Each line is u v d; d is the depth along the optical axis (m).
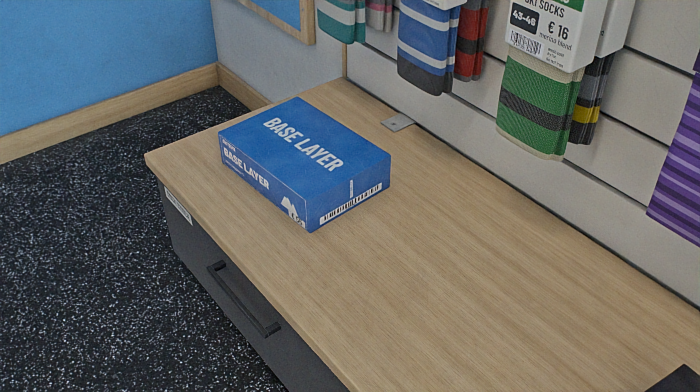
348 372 0.824
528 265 0.963
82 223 1.482
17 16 1.511
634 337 0.863
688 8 0.747
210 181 1.115
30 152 1.682
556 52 0.766
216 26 1.830
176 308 1.293
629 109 0.863
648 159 0.870
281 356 1.033
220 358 1.203
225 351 1.215
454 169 1.138
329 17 1.126
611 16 0.760
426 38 0.950
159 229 1.467
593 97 0.838
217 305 1.299
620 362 0.833
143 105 1.818
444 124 1.179
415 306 0.905
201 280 1.242
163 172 1.134
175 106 1.853
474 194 1.087
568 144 0.969
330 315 0.893
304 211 0.998
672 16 0.766
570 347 0.851
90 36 1.642
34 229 1.467
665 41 0.786
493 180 1.115
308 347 0.917
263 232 1.019
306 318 0.889
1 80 1.561
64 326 1.259
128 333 1.246
